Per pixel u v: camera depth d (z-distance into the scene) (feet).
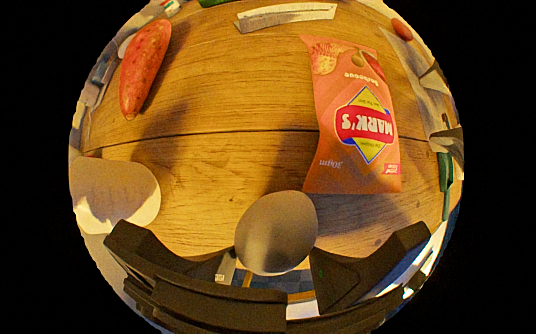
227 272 0.339
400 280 0.637
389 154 0.403
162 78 0.617
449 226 2.581
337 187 0.456
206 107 0.580
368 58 0.415
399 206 0.499
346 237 0.507
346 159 0.420
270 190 0.540
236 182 0.548
